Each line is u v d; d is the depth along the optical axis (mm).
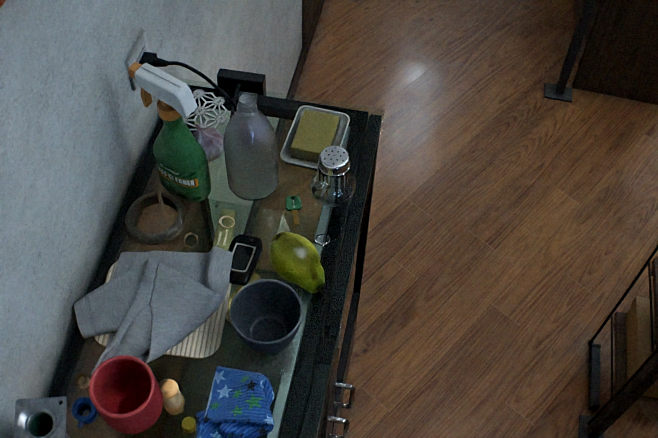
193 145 1009
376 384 1901
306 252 966
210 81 1078
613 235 2199
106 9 918
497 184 2294
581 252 2159
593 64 2452
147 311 956
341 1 2777
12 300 798
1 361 789
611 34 2333
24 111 759
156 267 986
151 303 961
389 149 2358
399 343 1972
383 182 2281
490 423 1847
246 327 958
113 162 1043
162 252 1029
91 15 878
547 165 2348
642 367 1539
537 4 2826
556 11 2808
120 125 1045
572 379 1922
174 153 1007
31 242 827
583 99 2530
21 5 708
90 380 831
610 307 2054
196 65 1360
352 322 1604
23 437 741
